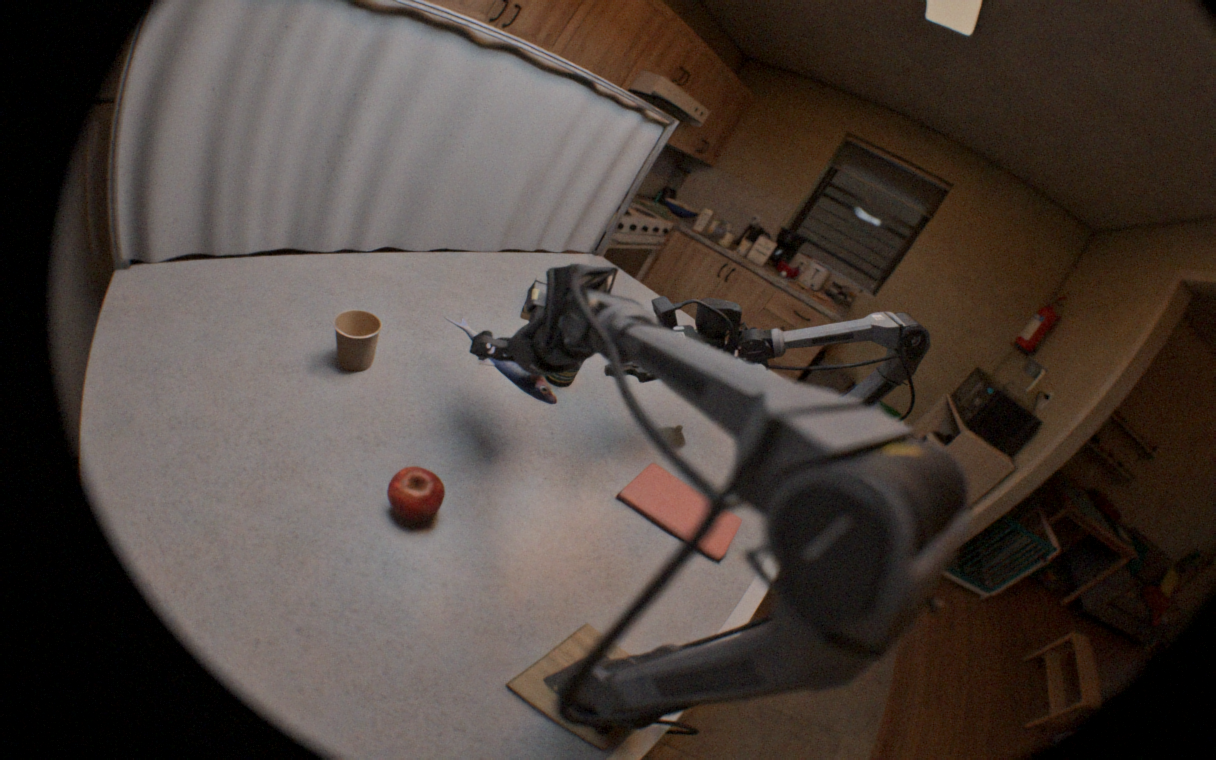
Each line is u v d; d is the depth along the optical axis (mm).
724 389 188
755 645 123
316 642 144
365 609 212
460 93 719
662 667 159
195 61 203
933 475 118
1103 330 1294
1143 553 1192
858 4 1261
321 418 384
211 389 284
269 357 397
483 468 473
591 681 180
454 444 483
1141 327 995
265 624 121
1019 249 2123
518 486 475
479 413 562
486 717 162
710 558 490
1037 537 1253
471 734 135
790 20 1757
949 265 2391
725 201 3091
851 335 622
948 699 686
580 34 1320
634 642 318
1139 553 1208
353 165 627
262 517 220
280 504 249
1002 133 1651
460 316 763
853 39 1641
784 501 123
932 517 99
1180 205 793
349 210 690
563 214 1278
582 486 529
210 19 172
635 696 151
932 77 1576
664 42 1685
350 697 109
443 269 893
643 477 578
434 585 284
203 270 403
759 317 2474
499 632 268
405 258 846
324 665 126
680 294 2715
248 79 323
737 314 643
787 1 1536
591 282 367
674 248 2677
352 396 448
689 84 2099
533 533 416
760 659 116
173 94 201
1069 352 1521
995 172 2115
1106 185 1245
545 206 1184
